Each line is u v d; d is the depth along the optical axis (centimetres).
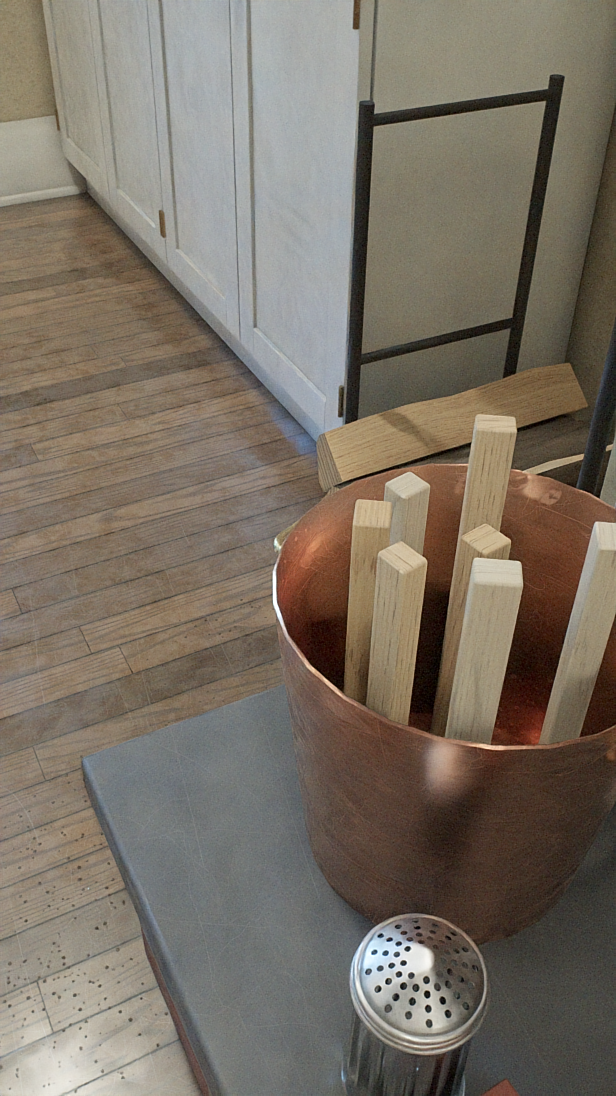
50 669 128.1
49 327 198.9
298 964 67.1
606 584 57.7
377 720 52.6
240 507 154.5
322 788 62.8
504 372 143.4
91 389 180.9
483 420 61.5
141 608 137.0
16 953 98.8
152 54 171.2
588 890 71.5
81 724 121.3
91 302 207.4
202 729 82.5
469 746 51.2
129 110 192.9
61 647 131.2
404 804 56.9
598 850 74.0
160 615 136.0
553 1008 64.9
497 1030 63.7
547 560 71.9
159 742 81.4
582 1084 61.2
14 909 102.4
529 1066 62.0
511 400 139.4
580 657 61.6
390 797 57.0
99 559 144.8
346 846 64.7
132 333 197.2
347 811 61.4
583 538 69.1
